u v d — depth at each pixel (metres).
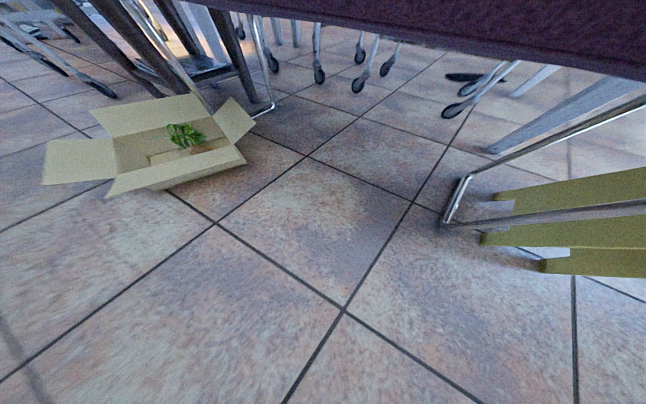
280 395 0.240
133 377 0.246
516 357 0.270
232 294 0.309
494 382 0.253
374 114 0.677
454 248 0.370
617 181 0.271
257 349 0.267
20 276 0.316
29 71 0.812
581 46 0.082
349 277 0.331
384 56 1.081
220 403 0.234
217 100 0.706
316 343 0.273
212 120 0.483
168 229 0.376
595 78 0.967
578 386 0.254
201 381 0.246
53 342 0.266
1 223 0.373
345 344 0.274
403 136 0.599
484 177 0.495
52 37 1.110
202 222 0.388
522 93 0.770
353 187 0.460
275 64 0.840
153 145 0.471
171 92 0.733
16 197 0.412
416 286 0.325
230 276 0.326
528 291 0.326
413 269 0.343
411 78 0.897
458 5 0.089
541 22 0.081
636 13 0.068
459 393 0.246
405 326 0.289
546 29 0.082
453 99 0.770
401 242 0.375
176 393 0.238
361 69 0.945
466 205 0.436
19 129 0.561
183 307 0.296
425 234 0.387
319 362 0.261
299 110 0.678
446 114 0.654
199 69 0.522
